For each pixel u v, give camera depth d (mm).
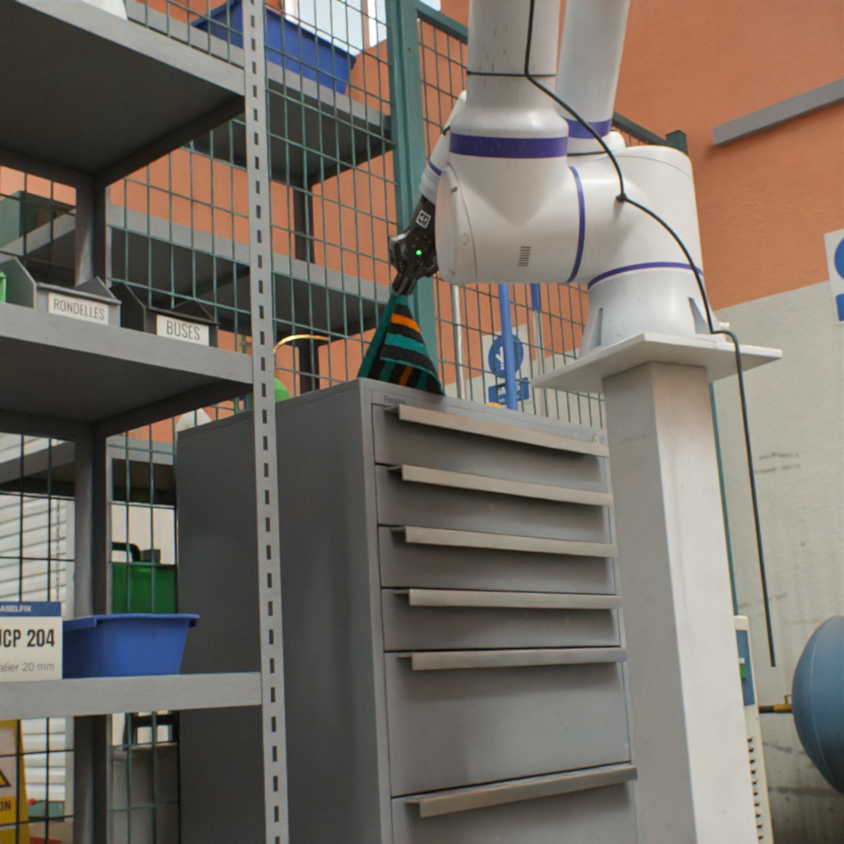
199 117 1909
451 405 1995
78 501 1962
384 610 1789
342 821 1757
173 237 2330
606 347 1571
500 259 1591
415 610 1839
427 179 1887
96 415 1961
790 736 3456
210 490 2051
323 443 1878
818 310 3551
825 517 3463
